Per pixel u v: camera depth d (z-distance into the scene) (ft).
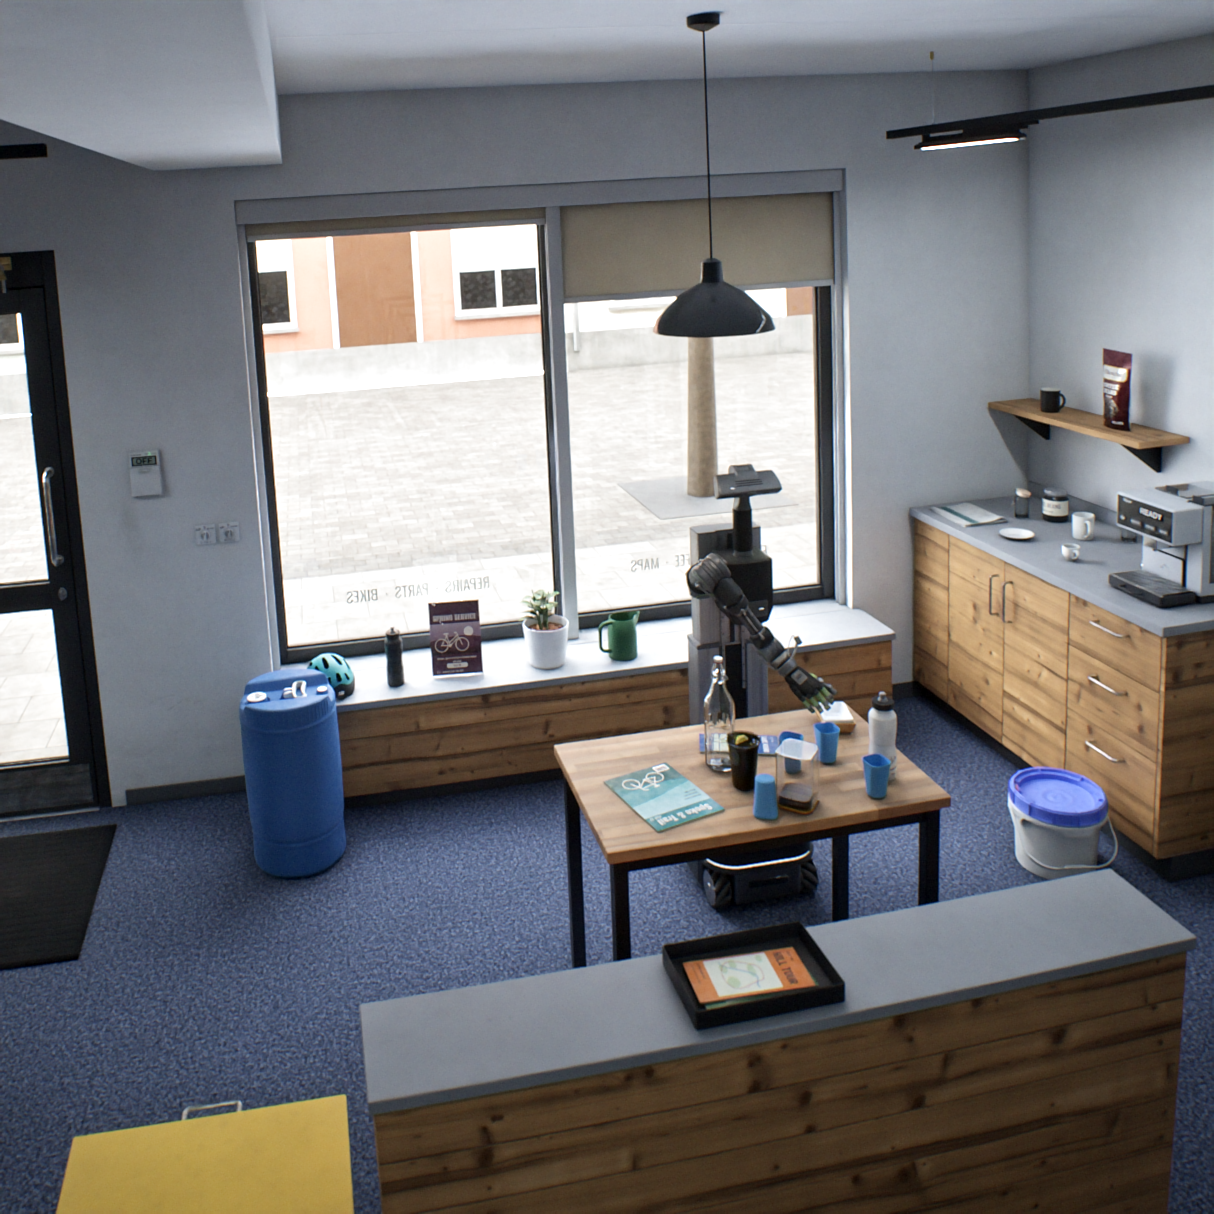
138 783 14.235
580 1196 6.223
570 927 10.624
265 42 6.814
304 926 11.574
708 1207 6.380
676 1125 6.276
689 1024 6.343
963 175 15.262
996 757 14.143
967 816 12.851
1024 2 9.466
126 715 14.115
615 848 8.723
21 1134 8.931
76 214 13.365
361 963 10.939
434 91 13.927
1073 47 12.917
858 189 15.021
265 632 14.303
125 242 13.496
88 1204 6.694
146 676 14.105
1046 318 15.296
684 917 11.371
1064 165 14.688
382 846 13.012
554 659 14.239
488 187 14.239
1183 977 6.791
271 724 12.159
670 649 14.666
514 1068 6.087
